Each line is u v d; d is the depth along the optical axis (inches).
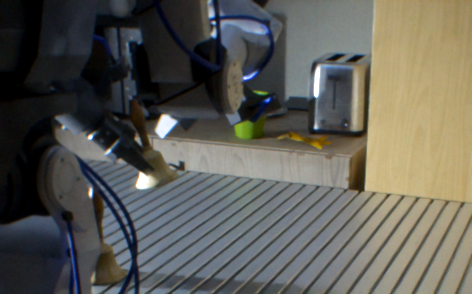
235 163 80.63
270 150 78.92
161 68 39.63
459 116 71.74
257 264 56.41
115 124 56.46
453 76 70.58
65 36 39.28
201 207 68.26
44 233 46.01
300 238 61.59
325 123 84.52
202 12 39.10
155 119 91.00
